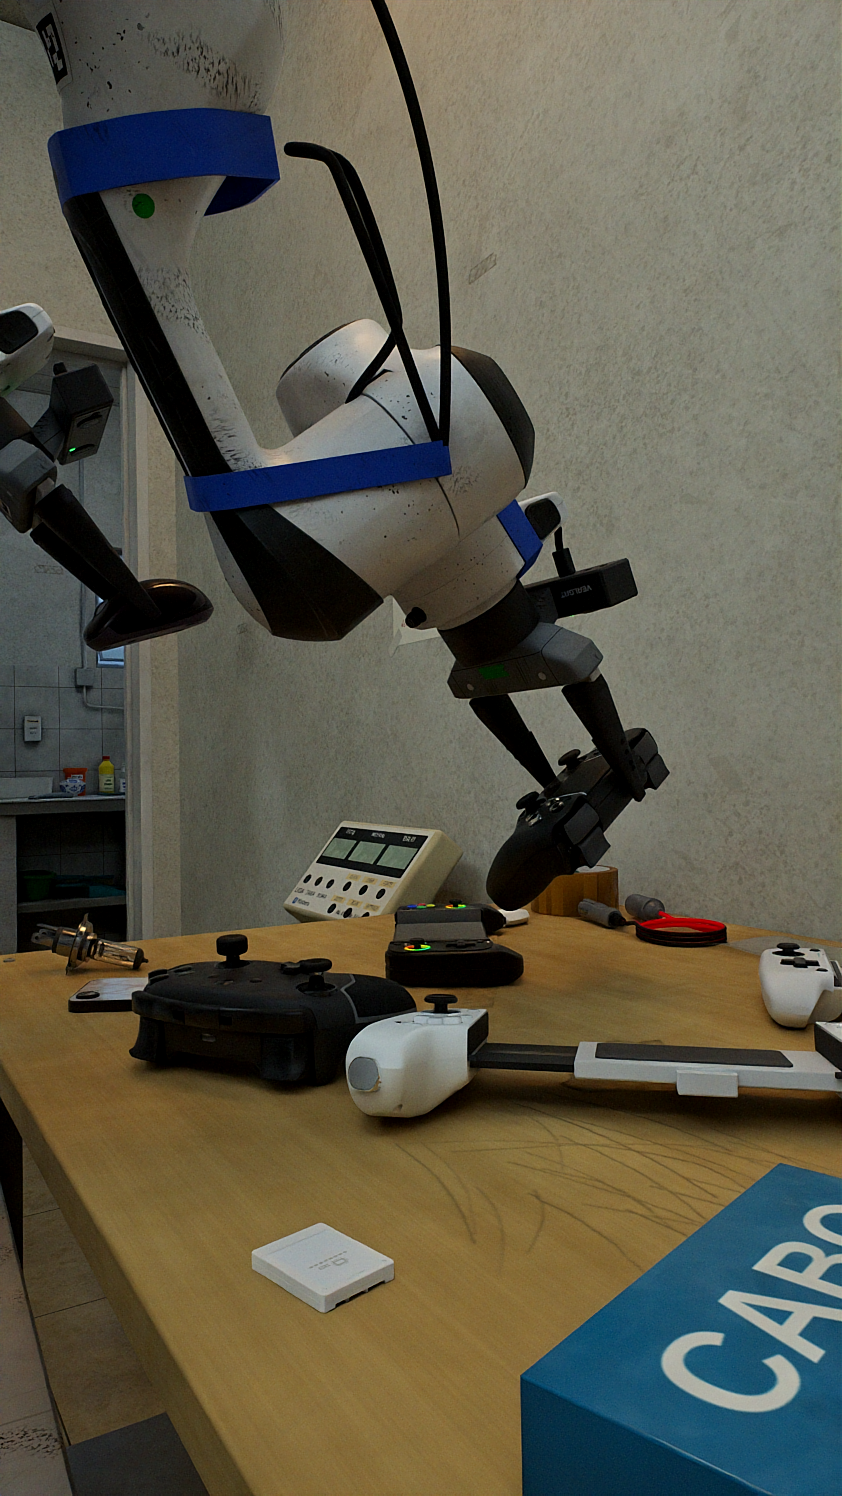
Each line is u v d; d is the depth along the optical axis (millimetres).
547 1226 354
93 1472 1354
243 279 2163
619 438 1142
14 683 4696
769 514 962
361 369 539
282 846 1999
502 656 658
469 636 642
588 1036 594
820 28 913
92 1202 380
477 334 1390
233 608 2232
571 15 1213
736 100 995
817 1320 240
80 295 2487
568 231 1219
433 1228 354
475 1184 390
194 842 2481
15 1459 320
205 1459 258
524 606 646
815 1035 487
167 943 927
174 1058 541
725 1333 235
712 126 1022
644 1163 407
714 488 1021
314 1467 236
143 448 2557
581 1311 300
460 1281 318
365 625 1684
